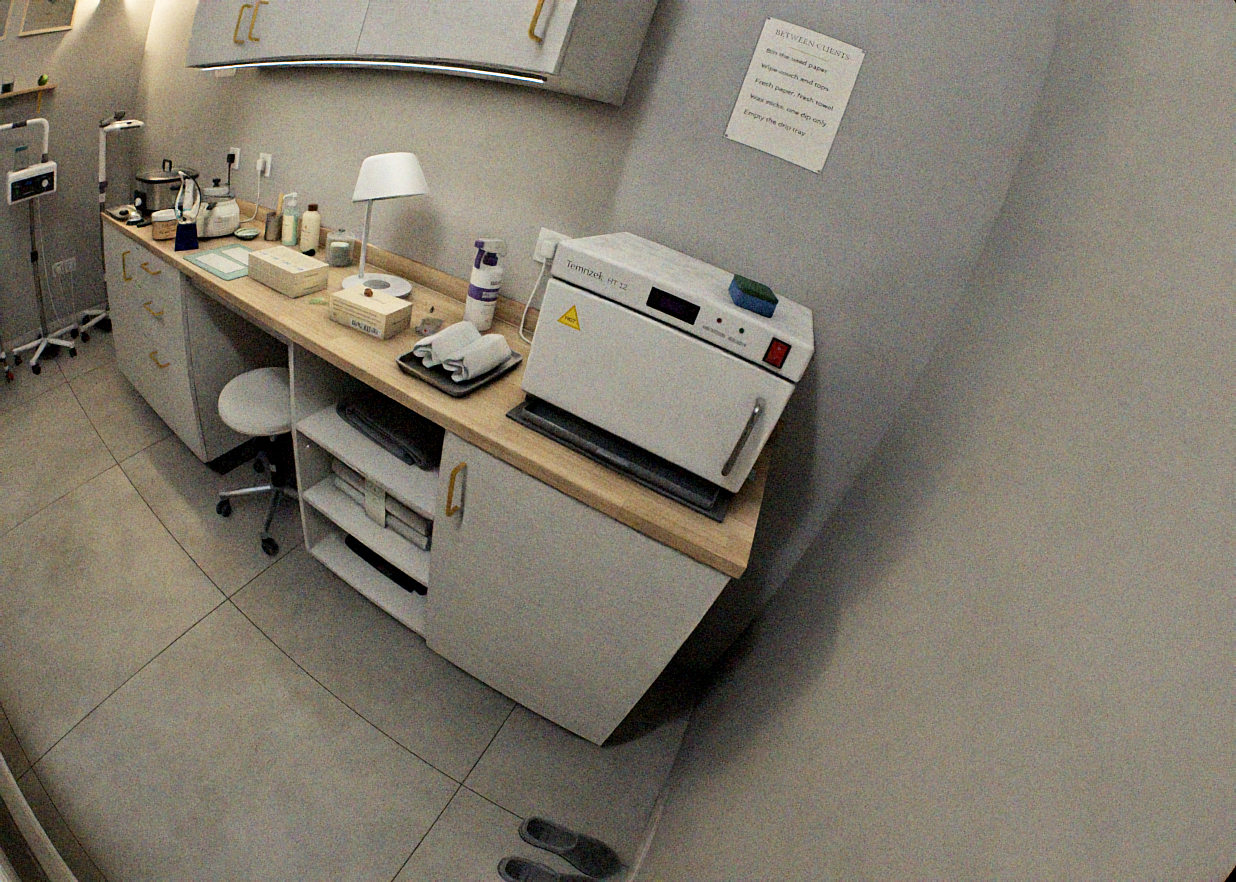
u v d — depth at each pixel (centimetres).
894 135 75.9
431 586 110.6
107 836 48.0
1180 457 20.9
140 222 121.2
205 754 81.5
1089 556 29.1
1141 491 24.9
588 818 105.3
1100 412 33.6
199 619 110.6
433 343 92.3
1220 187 15.6
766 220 93.9
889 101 73.2
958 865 23.1
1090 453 33.7
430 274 128.0
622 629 91.6
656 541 79.6
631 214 104.0
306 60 85.4
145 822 57.9
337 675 117.2
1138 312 29.6
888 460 93.2
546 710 116.4
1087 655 24.2
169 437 160.0
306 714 104.0
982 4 53.7
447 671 131.2
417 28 69.8
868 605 71.6
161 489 139.3
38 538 95.3
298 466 117.9
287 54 81.0
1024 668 31.1
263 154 134.9
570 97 96.6
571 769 116.6
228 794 76.5
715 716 116.8
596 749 123.8
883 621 63.8
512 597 100.0
